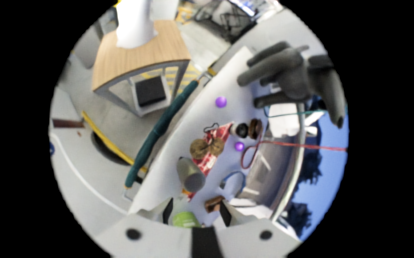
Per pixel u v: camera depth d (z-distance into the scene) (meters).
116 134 0.742
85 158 0.274
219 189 0.333
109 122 0.695
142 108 0.746
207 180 0.307
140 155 0.254
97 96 0.572
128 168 0.732
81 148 0.275
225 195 0.351
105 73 0.142
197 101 0.283
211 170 0.312
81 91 0.380
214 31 1.250
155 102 0.796
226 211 0.055
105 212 0.151
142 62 0.197
